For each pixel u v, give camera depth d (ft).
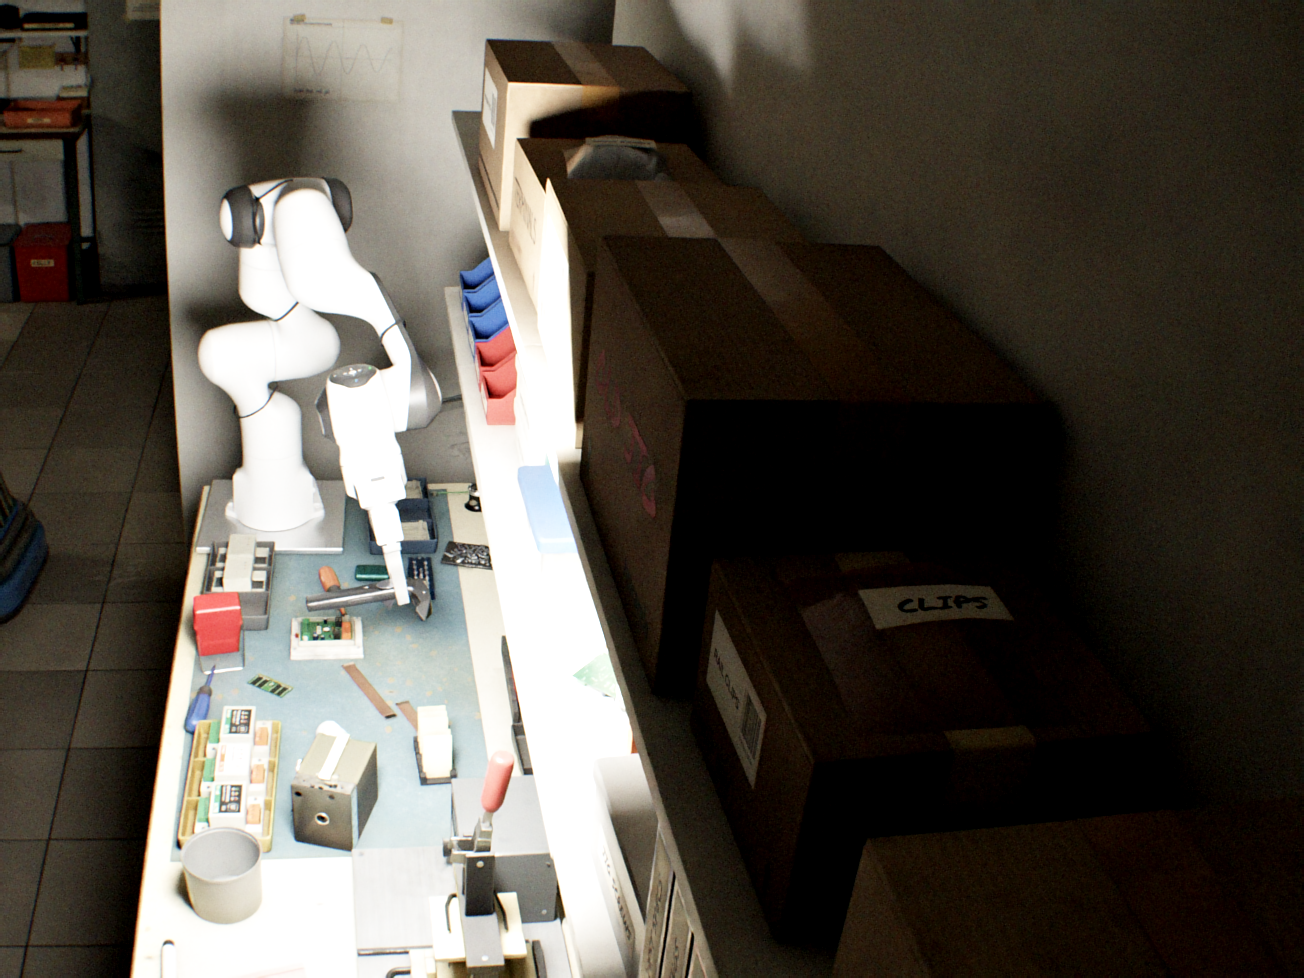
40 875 9.387
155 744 10.857
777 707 2.375
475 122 7.675
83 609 12.431
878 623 2.406
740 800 2.597
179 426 12.045
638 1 7.181
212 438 12.167
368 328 11.973
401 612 7.676
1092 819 1.870
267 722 6.511
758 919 2.455
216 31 10.476
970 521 2.978
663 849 3.012
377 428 6.289
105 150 18.499
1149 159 2.588
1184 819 1.887
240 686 6.917
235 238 6.937
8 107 18.747
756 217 4.470
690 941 2.786
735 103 5.424
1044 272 3.029
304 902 5.646
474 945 4.858
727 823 2.685
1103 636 2.805
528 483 5.551
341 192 7.130
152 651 11.981
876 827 2.308
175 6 10.309
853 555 2.810
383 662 7.239
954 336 3.177
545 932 5.590
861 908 1.817
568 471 3.957
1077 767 2.350
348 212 7.160
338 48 10.746
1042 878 1.756
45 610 12.342
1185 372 2.500
